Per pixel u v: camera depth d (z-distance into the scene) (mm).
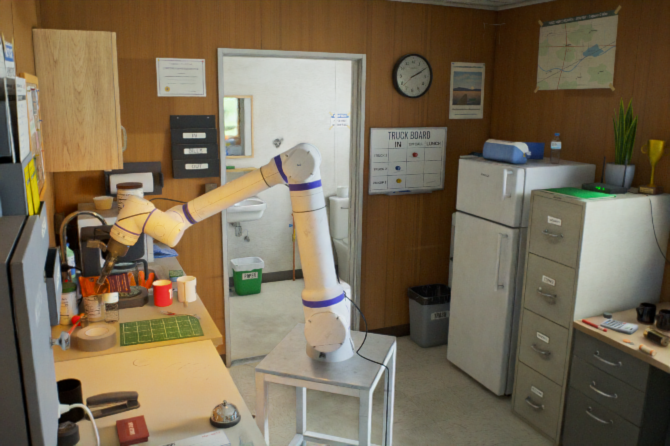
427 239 4278
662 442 2578
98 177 3271
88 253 2278
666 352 2427
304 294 2078
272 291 5319
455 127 4179
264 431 2266
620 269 2899
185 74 3347
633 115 3162
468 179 3539
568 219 2819
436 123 4107
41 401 754
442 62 4026
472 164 3492
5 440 725
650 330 2540
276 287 5430
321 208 2014
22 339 711
